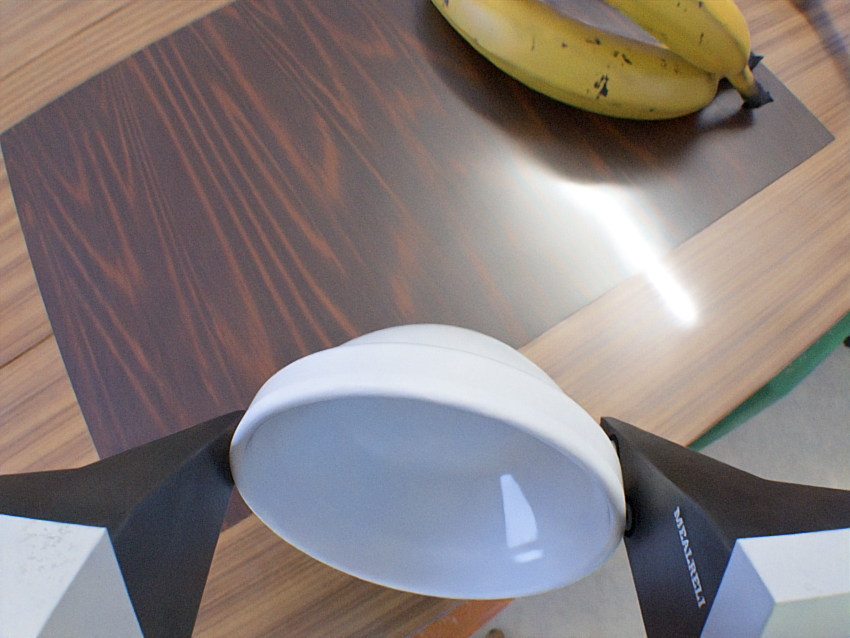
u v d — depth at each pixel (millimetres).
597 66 218
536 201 234
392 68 260
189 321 221
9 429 209
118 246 234
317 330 218
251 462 120
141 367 215
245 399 210
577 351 213
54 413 211
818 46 264
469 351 102
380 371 91
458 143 244
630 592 852
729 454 917
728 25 190
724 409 203
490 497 144
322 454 139
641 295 219
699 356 211
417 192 237
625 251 225
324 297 222
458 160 241
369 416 142
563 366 211
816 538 67
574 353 213
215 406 209
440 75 258
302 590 188
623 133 244
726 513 77
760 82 254
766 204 232
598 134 244
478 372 92
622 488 102
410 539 146
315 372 96
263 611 185
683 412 204
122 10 287
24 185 248
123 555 72
